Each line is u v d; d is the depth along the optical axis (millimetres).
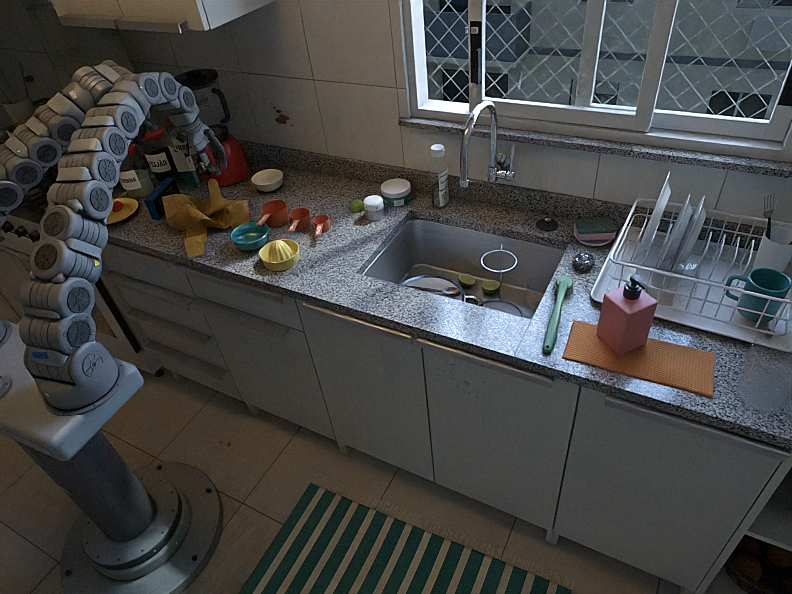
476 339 1285
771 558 1522
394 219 1702
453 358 1382
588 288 1379
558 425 1351
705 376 1137
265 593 1749
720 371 1147
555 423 1352
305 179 1953
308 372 1790
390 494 1967
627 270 1374
